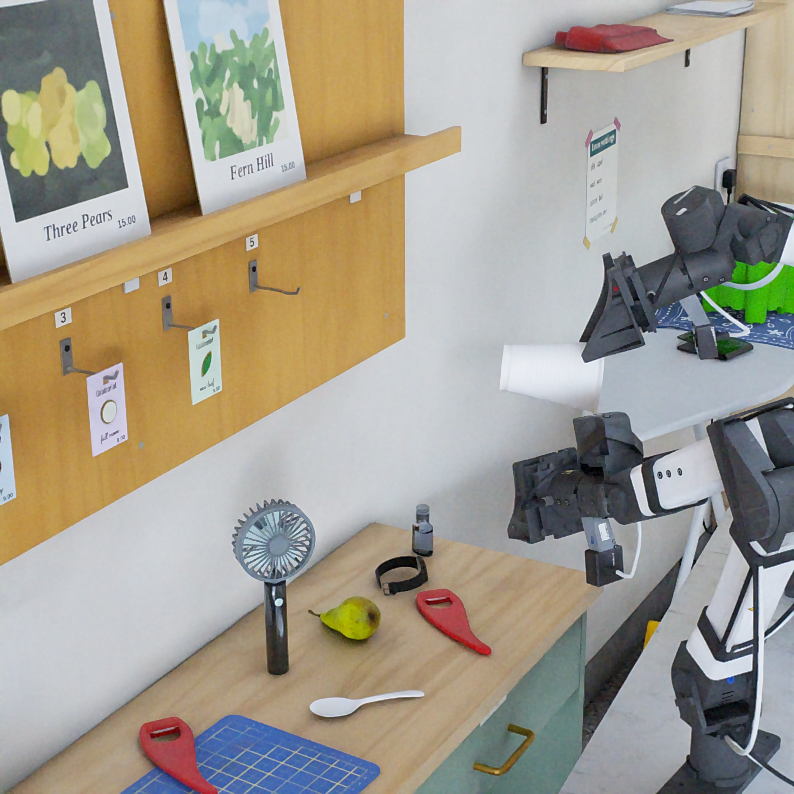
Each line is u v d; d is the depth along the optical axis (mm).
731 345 2872
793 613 1637
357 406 2297
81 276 1474
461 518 2681
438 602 2145
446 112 2387
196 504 1976
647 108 3132
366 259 2135
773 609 1614
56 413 1625
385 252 2178
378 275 2172
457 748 1914
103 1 1570
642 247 3241
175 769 1752
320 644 2043
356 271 2117
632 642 3607
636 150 3118
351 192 1881
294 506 1926
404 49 2244
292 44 1892
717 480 1595
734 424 1551
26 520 1612
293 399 2030
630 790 1705
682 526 3812
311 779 1752
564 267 2894
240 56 1767
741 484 1529
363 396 2308
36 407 1596
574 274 2942
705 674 1659
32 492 1613
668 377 2762
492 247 2610
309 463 2204
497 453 2768
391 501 2442
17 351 1558
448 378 2546
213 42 1724
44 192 1503
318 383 2078
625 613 3541
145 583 1908
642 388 2710
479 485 2724
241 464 2051
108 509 1820
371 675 1969
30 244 1488
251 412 1948
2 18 1452
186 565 1979
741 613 1577
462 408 2612
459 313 2542
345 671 1978
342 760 1787
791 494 1508
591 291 3032
